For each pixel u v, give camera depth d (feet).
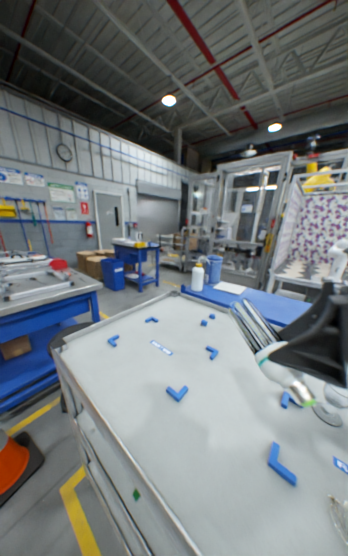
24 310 3.415
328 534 0.789
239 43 14.488
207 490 0.909
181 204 24.829
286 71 16.991
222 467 0.997
